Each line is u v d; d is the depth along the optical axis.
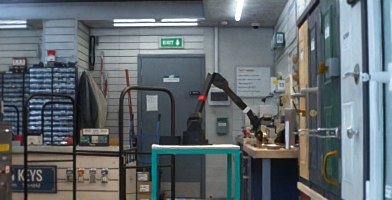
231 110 9.798
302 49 3.284
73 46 9.054
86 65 9.721
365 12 1.882
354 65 2.035
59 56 9.055
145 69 9.880
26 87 9.784
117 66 9.896
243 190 5.917
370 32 1.837
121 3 9.046
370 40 1.838
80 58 9.293
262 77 9.796
